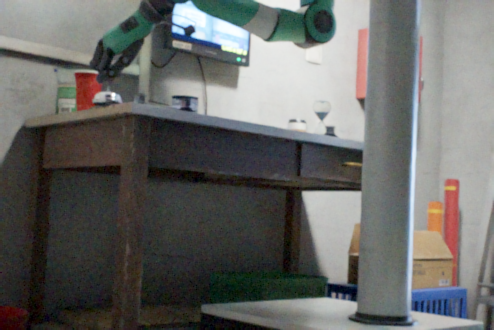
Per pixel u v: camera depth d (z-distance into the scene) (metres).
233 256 2.427
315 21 1.723
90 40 2.074
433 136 3.240
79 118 1.695
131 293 1.534
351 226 2.844
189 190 2.306
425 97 3.202
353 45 2.871
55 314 1.986
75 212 2.032
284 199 2.595
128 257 1.530
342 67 2.823
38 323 1.877
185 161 1.651
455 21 3.272
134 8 2.177
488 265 3.048
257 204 2.505
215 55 2.292
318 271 2.710
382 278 1.550
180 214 2.280
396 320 1.541
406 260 1.565
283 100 2.600
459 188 2.999
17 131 1.921
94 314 1.873
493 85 3.101
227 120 1.697
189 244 2.302
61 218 2.003
